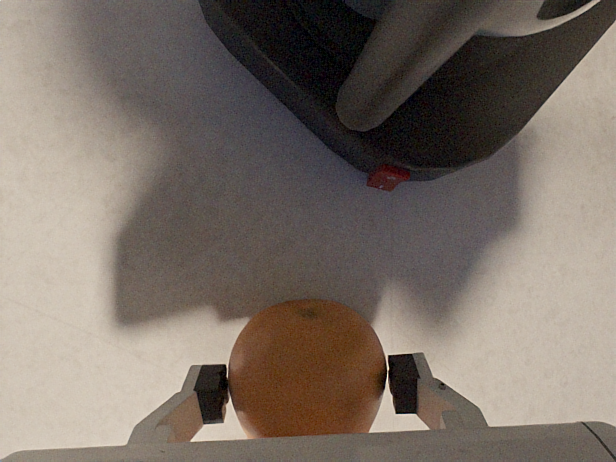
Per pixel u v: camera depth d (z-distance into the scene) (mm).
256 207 218
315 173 223
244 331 174
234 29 183
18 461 127
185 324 209
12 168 202
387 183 207
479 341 231
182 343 208
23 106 204
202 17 220
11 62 205
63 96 207
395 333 224
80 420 199
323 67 184
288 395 151
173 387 206
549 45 201
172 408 153
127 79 212
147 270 208
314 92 183
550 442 120
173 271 210
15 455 130
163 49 216
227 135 218
